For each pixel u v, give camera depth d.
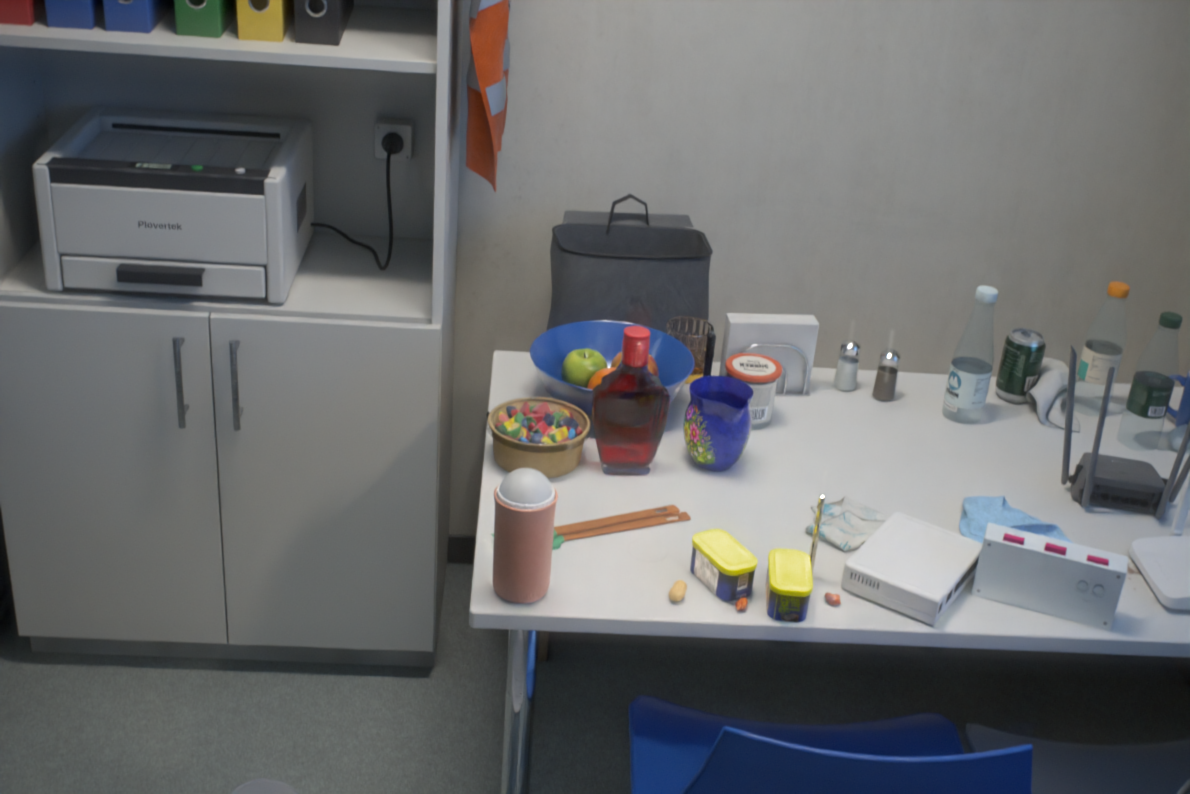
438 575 2.755
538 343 2.285
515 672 1.879
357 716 2.677
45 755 2.525
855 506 2.041
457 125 2.610
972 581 1.914
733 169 2.762
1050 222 2.833
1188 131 2.757
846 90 2.698
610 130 2.718
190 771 2.517
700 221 2.808
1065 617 1.850
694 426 2.085
